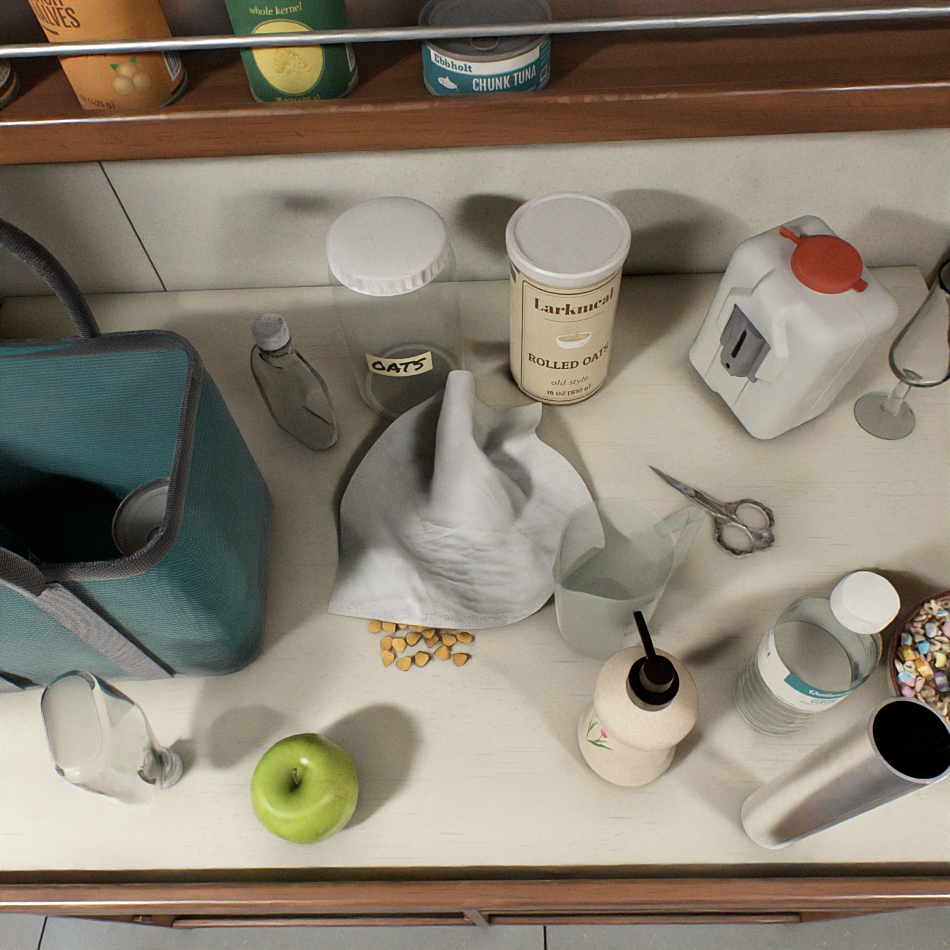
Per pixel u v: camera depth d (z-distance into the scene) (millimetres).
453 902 548
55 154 532
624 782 586
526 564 699
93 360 591
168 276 881
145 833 601
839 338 615
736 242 843
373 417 794
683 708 505
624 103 502
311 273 878
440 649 663
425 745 626
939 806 588
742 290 663
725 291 690
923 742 399
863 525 710
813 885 544
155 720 646
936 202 800
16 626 538
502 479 717
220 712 647
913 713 393
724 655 654
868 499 723
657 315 848
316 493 751
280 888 557
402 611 675
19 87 561
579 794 603
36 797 618
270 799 547
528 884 552
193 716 646
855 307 622
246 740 634
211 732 639
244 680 660
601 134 521
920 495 723
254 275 881
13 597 507
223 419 601
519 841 588
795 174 771
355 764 621
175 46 472
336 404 805
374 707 644
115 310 886
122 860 592
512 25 464
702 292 863
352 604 689
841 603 460
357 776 592
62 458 699
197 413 557
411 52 564
